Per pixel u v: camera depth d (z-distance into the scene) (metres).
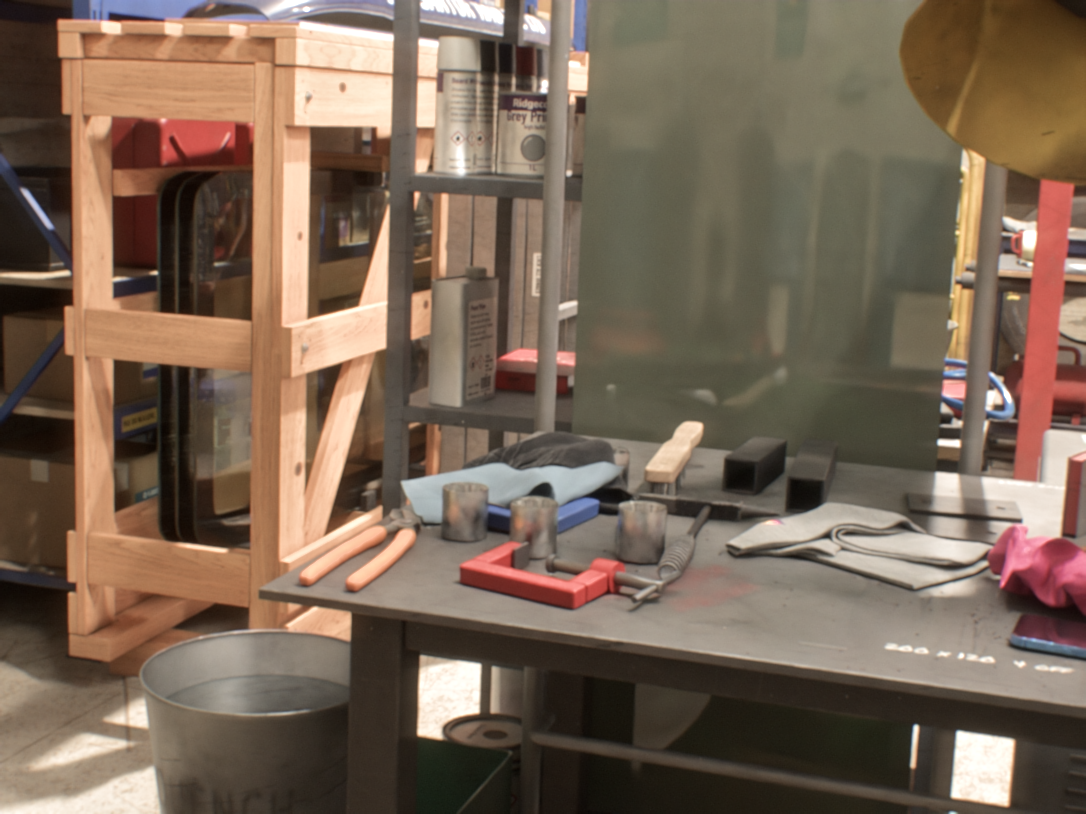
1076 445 2.369
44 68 4.338
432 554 1.505
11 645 3.719
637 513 1.489
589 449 1.740
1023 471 5.232
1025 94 1.693
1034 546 1.440
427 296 3.791
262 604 3.246
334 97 3.212
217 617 3.981
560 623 1.316
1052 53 1.689
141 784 2.995
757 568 1.502
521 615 1.333
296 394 3.219
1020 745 2.107
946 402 2.319
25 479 3.820
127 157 3.872
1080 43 1.682
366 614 1.350
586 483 1.668
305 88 3.086
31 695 3.416
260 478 3.203
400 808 1.447
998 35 1.680
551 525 1.502
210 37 3.101
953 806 1.227
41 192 3.706
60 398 3.766
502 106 2.357
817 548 1.528
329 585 1.394
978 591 1.456
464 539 1.551
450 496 1.548
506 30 2.713
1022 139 1.692
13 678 3.510
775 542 1.541
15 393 3.636
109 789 2.968
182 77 3.121
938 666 1.248
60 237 3.762
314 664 1.935
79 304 3.268
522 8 2.714
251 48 3.078
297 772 1.707
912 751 2.483
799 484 1.846
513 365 2.585
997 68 1.689
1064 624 1.333
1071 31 1.685
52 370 3.762
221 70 3.092
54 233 3.550
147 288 3.723
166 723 1.716
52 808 2.880
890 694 1.286
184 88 3.123
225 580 3.264
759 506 1.745
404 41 2.276
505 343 2.800
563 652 1.369
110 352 3.267
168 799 1.751
